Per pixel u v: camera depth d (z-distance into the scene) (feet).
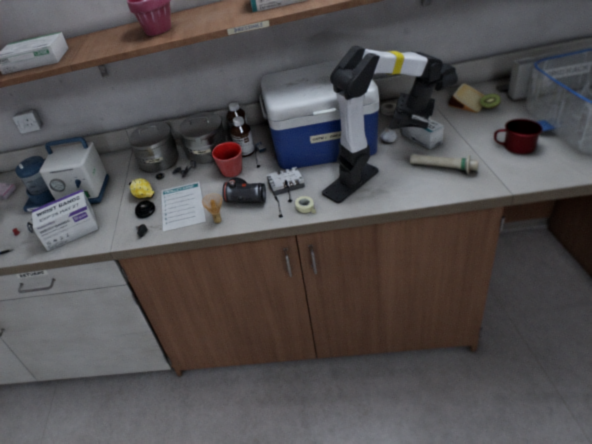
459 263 4.609
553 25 5.065
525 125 4.379
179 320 5.440
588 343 5.380
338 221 4.259
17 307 5.451
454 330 5.278
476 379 5.371
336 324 5.327
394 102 5.562
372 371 5.740
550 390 5.095
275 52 5.419
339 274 4.802
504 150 4.434
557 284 6.041
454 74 4.206
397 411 5.309
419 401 5.335
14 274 5.080
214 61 5.527
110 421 6.073
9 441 6.206
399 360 5.766
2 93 5.945
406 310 5.104
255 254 4.684
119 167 5.957
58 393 6.602
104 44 4.865
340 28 5.207
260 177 5.048
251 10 4.542
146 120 6.082
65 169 5.131
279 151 4.911
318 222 4.291
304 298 5.071
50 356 6.077
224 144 5.254
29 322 5.627
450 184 4.255
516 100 4.977
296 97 4.632
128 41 4.740
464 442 4.908
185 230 4.664
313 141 4.772
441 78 4.184
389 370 5.699
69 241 4.974
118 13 5.232
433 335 5.357
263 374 6.062
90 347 5.895
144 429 5.875
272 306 5.186
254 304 5.181
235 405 5.829
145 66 5.613
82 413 6.263
